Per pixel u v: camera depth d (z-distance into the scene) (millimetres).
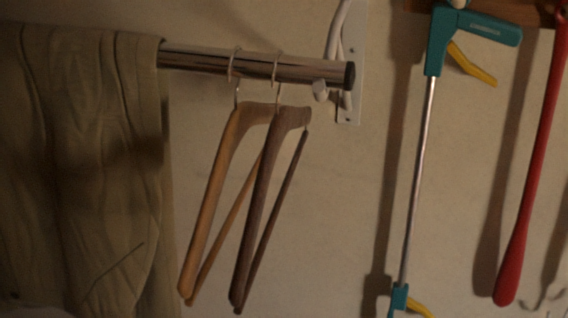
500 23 999
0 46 811
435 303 1339
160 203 907
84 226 915
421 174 1152
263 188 777
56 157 873
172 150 1235
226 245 1331
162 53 799
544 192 1182
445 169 1183
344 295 1357
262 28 1095
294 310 1396
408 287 1281
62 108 833
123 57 797
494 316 1338
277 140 819
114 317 1004
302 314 1399
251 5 1077
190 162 1243
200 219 754
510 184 1182
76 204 898
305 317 1402
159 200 903
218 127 1198
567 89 1081
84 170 869
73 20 1128
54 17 1129
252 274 785
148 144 855
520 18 1015
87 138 848
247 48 1116
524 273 1276
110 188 889
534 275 1275
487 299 1318
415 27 1063
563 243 1231
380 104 1137
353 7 1055
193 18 1100
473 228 1238
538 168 1114
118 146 862
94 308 996
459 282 1305
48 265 996
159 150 856
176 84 1165
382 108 1140
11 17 1139
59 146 859
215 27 1104
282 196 915
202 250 752
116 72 807
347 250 1299
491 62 1075
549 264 1258
